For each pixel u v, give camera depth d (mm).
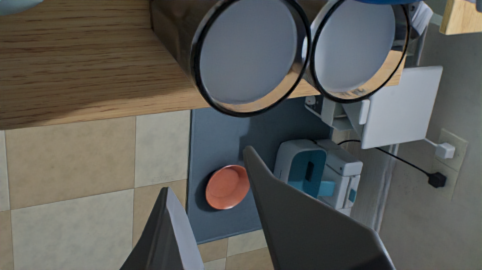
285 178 1722
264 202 152
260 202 153
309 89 560
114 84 467
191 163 1632
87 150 1481
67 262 1592
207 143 1634
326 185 1724
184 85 496
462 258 1569
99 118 473
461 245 1566
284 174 1726
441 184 1566
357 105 1429
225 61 383
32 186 1455
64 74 446
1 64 423
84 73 452
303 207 141
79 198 1528
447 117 1551
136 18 453
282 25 392
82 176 1505
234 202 1727
